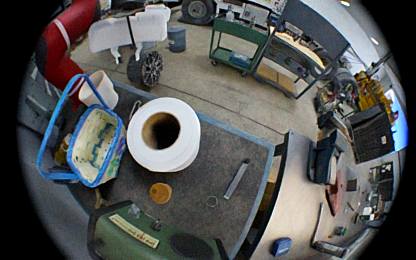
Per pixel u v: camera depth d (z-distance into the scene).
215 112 1.506
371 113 1.041
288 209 0.352
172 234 0.178
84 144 0.192
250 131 1.469
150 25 0.162
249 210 0.262
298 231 0.306
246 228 0.243
